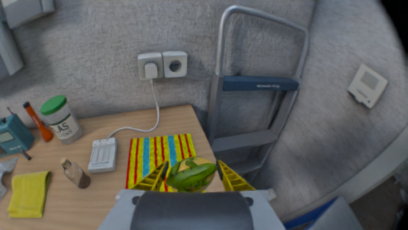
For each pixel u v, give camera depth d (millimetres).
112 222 53
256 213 53
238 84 419
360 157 257
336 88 330
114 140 390
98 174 338
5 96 336
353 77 254
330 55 318
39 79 351
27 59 293
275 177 730
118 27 321
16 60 260
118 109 512
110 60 382
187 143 407
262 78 451
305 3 291
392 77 121
